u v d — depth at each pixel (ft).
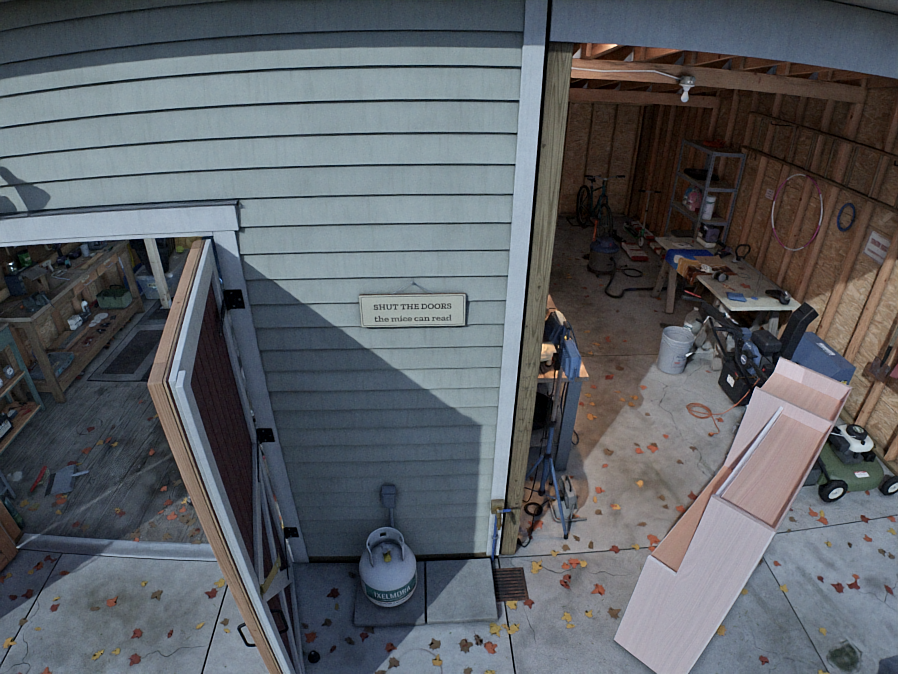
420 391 7.896
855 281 13.449
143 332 17.451
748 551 5.925
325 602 9.147
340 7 5.217
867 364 13.051
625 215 29.249
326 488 8.845
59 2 4.873
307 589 9.365
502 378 7.792
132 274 17.923
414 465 8.679
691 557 6.643
